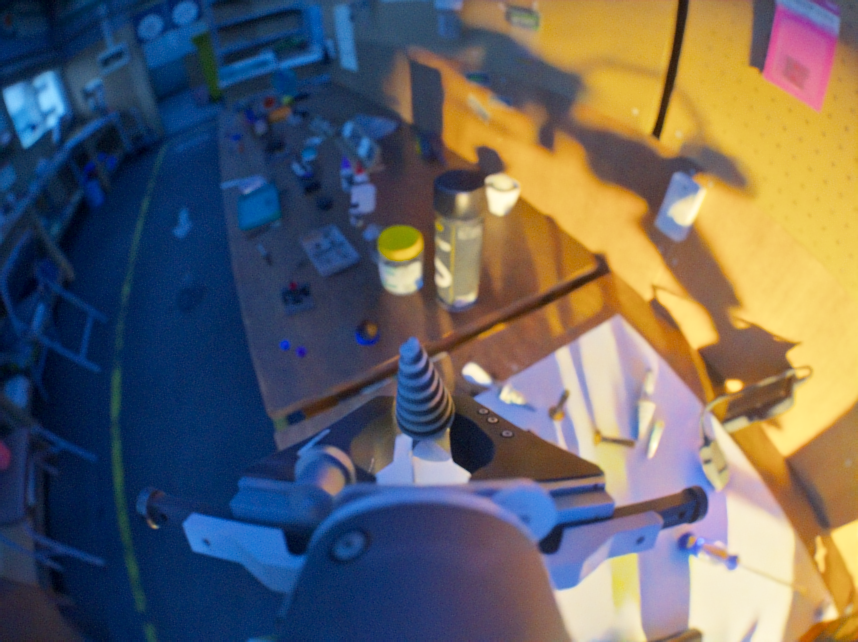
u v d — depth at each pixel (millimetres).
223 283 1753
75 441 1136
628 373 474
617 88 432
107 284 1840
